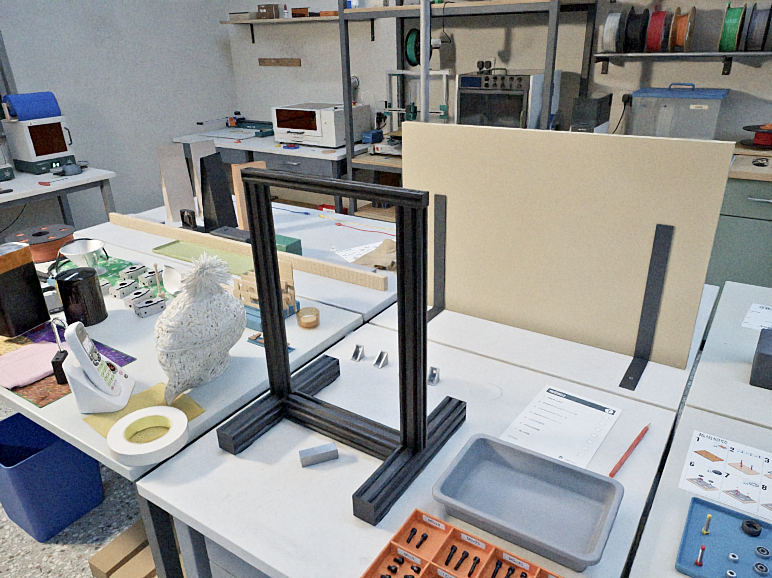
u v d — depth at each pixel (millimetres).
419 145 1354
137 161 3935
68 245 1722
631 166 1113
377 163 3271
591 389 1144
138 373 1211
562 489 892
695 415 1028
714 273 2518
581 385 1157
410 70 3323
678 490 866
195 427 1042
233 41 4340
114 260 1826
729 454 933
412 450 928
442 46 3447
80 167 3190
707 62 2752
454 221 1375
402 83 3638
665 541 782
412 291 815
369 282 1566
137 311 1456
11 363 1246
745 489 864
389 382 1187
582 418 1059
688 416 1026
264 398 1074
